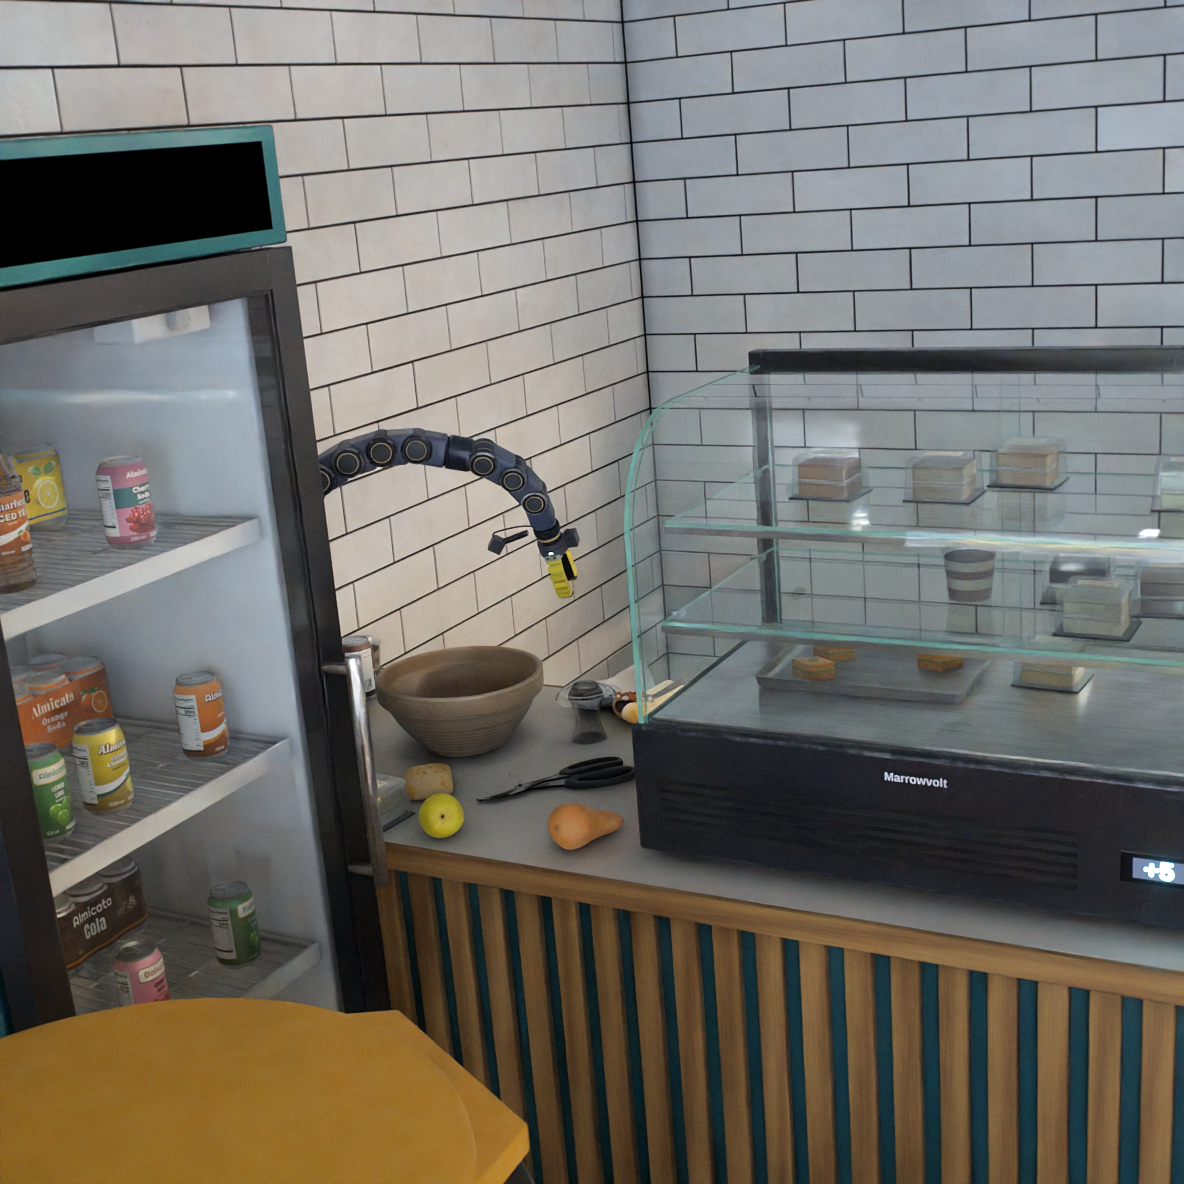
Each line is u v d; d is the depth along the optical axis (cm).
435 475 357.5
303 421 212.9
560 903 227.7
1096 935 194.3
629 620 446.1
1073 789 192.1
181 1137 111.2
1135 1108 195.6
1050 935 195.3
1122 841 191.0
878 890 210.4
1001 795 196.8
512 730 270.1
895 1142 212.0
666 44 416.3
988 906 203.7
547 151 391.5
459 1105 112.3
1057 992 194.5
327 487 258.5
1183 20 356.7
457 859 231.4
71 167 175.3
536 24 382.7
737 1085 221.8
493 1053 244.3
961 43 381.1
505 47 371.3
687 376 440.6
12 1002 180.3
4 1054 123.7
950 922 200.5
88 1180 107.2
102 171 179.3
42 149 171.7
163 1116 113.9
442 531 361.4
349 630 333.3
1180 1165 194.8
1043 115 376.8
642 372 443.9
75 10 257.7
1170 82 361.6
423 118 344.5
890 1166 215.3
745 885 215.0
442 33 348.7
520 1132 111.2
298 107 308.0
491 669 283.7
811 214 410.8
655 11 415.2
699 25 410.6
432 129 347.8
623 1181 236.9
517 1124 112.0
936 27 382.8
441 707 259.1
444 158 352.5
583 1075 234.8
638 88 423.5
